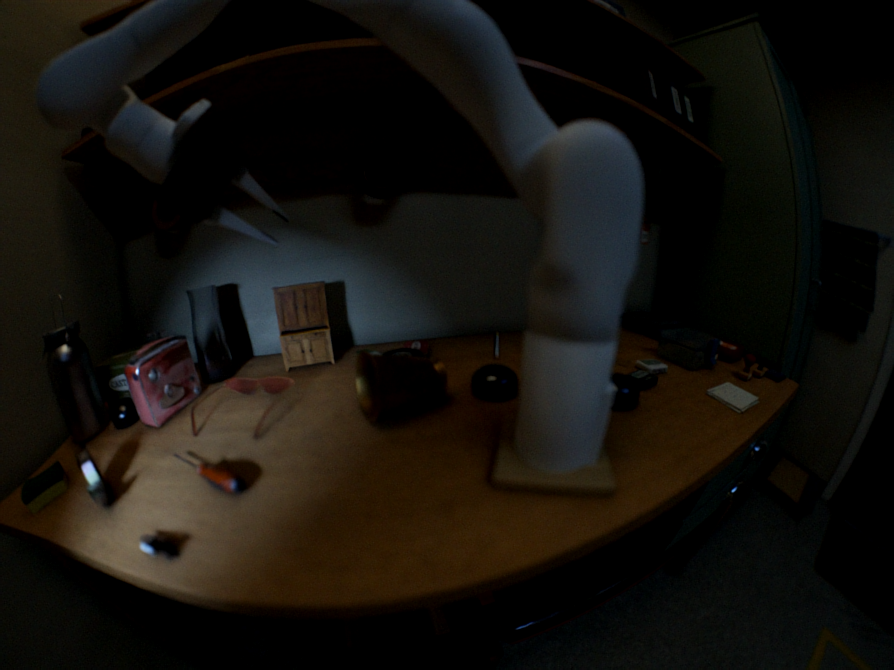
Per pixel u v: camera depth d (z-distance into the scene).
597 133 0.169
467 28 0.140
